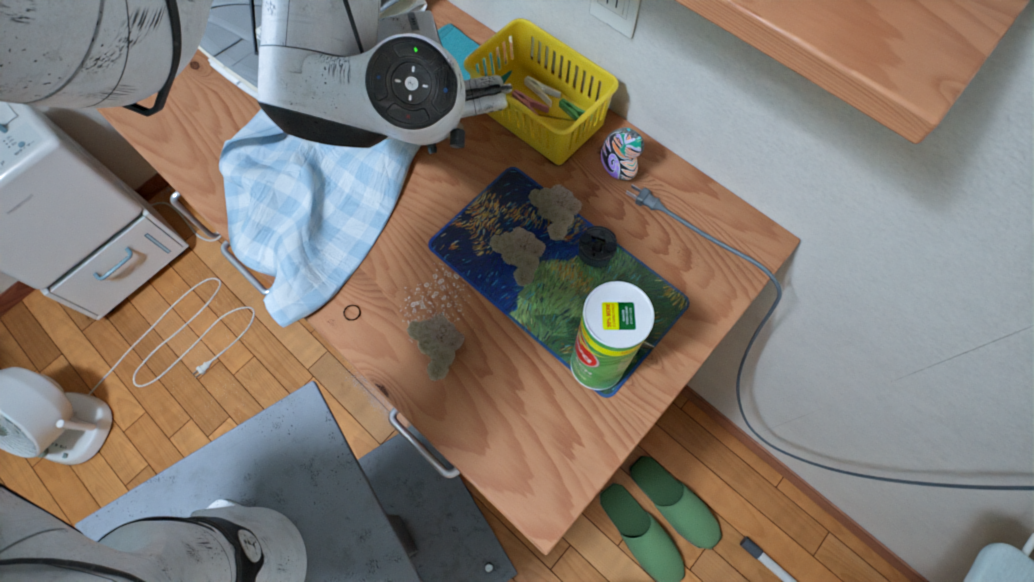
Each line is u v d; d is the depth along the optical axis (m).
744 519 1.354
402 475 1.391
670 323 0.700
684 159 0.797
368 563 0.656
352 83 0.426
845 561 1.315
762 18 0.305
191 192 0.785
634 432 0.652
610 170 0.765
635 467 1.388
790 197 0.708
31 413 1.223
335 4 0.434
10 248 1.214
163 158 0.808
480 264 0.734
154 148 0.815
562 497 0.626
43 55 0.220
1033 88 0.434
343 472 0.696
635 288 0.526
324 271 0.721
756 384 1.149
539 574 1.315
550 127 0.710
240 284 1.608
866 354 0.826
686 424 1.442
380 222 0.758
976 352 0.672
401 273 0.733
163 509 0.681
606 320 0.516
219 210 0.773
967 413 0.760
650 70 0.720
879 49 0.295
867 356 0.828
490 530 1.341
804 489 1.350
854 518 1.286
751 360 1.091
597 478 0.633
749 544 1.308
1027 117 0.452
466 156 0.802
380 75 0.417
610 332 0.512
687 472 1.398
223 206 0.776
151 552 0.406
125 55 0.251
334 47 0.443
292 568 0.631
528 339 0.697
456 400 0.669
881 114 0.295
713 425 1.440
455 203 0.772
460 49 0.857
